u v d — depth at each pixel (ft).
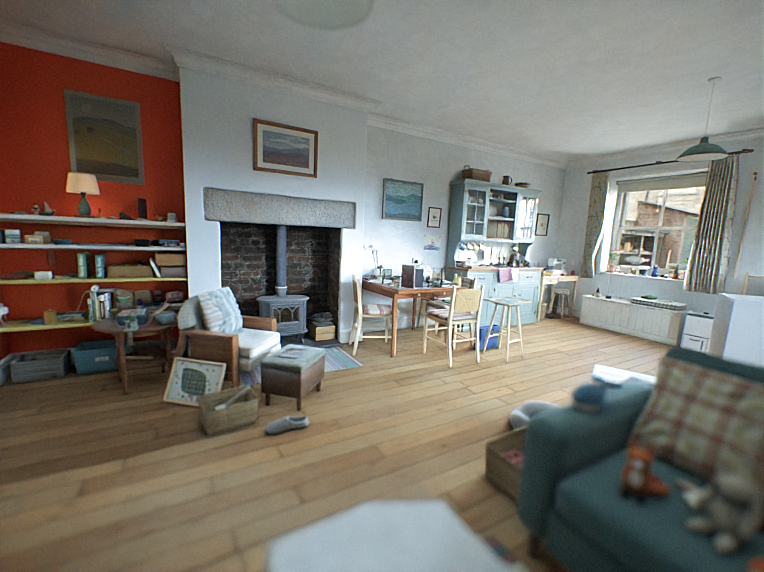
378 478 5.948
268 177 11.011
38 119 9.031
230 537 4.680
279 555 2.922
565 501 3.900
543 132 14.738
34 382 8.925
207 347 8.484
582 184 19.299
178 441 6.729
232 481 5.724
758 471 3.731
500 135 15.418
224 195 10.531
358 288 11.640
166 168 10.562
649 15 7.041
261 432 7.154
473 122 13.879
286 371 7.917
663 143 15.530
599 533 3.578
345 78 10.482
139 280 9.789
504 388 9.833
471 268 15.254
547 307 21.120
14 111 8.795
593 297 17.800
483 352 12.742
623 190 17.957
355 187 12.546
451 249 16.180
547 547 4.208
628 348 14.264
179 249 10.165
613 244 18.622
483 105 12.095
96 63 9.429
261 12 7.499
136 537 4.618
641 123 13.160
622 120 12.937
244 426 7.345
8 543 4.451
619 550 3.413
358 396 8.947
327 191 12.045
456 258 16.792
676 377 4.636
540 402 8.157
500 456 5.722
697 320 13.982
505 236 17.184
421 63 9.381
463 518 5.173
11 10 7.824
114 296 10.210
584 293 19.419
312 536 3.118
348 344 13.166
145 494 5.364
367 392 9.198
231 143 10.349
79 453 6.251
